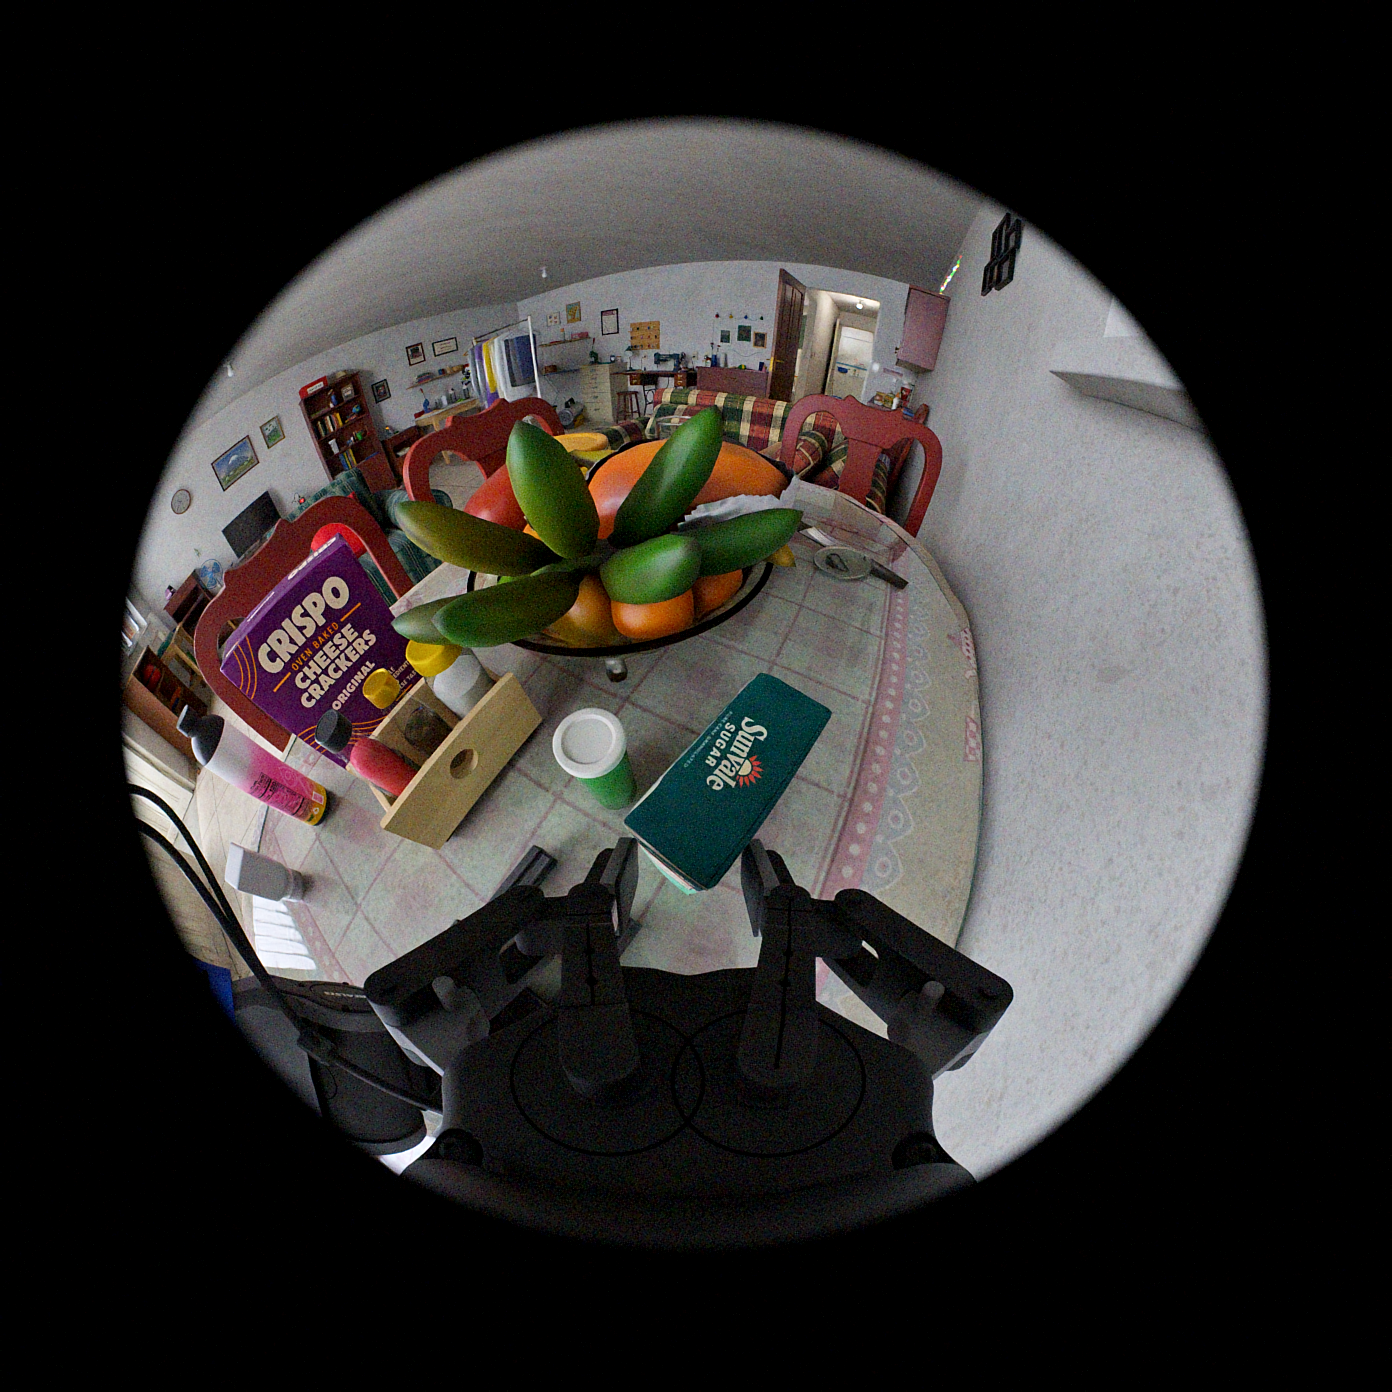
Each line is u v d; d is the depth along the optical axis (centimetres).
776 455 125.5
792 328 224.4
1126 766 12.4
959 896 22.7
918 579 51.6
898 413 55.4
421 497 44.0
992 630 42.8
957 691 36.9
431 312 182.8
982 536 53.2
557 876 24.8
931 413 130.1
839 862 26.0
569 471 13.2
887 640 42.0
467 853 24.9
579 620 25.1
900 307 169.5
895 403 169.2
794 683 37.2
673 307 261.0
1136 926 5.7
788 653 39.8
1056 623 26.5
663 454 15.6
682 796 11.6
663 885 25.0
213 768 9.7
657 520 18.7
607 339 319.8
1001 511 45.2
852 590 47.9
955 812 27.7
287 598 14.3
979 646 46.1
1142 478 10.2
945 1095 9.4
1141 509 11.4
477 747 24.9
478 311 245.5
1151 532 10.6
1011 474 41.3
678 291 240.4
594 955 5.6
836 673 38.3
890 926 6.5
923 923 21.8
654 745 32.4
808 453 117.6
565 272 195.3
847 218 65.2
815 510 64.0
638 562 15.2
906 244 73.0
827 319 315.6
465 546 15.8
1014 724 30.8
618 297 261.5
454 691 23.7
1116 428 11.8
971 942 21.0
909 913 22.7
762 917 9.2
